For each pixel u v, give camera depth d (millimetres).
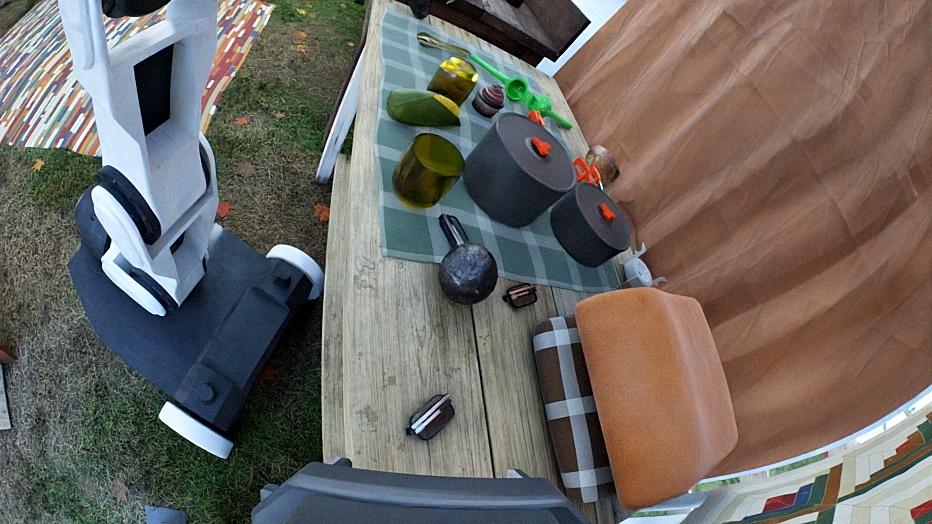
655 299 390
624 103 897
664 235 748
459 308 452
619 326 374
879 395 284
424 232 478
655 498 289
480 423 390
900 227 281
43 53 683
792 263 492
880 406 275
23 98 596
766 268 535
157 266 444
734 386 571
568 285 588
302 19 1779
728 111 617
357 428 320
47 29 691
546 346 455
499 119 514
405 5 827
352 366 347
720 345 597
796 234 482
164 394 736
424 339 405
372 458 312
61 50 774
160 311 607
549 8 1139
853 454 255
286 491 93
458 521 88
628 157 893
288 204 1208
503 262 530
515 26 987
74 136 789
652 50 826
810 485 275
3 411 324
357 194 451
